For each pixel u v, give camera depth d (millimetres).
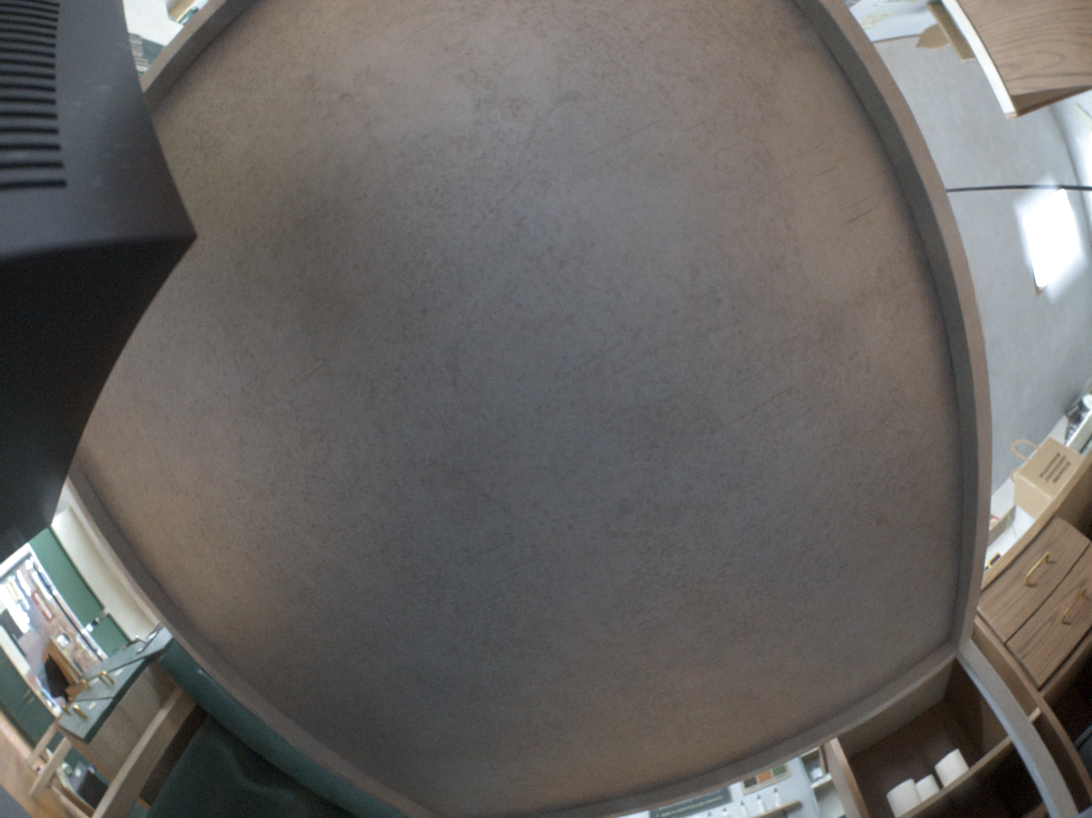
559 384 385
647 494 418
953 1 220
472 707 549
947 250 282
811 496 413
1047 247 1651
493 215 340
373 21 273
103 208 79
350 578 474
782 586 454
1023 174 1498
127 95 89
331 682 557
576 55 287
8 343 61
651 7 264
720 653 494
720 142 307
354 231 346
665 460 405
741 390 379
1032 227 1636
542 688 524
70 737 386
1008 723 275
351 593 482
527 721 556
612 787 641
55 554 2512
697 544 436
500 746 589
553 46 285
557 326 369
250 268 357
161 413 416
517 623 482
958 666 677
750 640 486
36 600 2145
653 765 606
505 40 284
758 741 584
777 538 431
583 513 427
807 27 250
